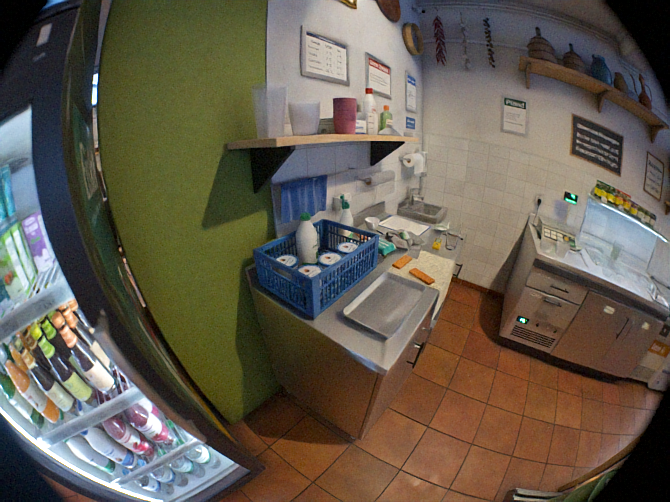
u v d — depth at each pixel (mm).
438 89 1725
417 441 958
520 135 1404
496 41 1117
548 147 1254
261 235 933
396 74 1379
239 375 1026
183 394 443
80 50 120
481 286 2142
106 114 355
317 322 750
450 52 1462
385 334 655
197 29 434
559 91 946
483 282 2117
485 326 1723
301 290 739
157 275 623
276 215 961
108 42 244
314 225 1071
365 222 1408
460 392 1210
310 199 985
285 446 979
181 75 481
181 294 708
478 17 1077
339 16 817
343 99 692
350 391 755
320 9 722
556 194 1339
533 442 659
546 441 607
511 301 1464
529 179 1490
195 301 760
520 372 1204
